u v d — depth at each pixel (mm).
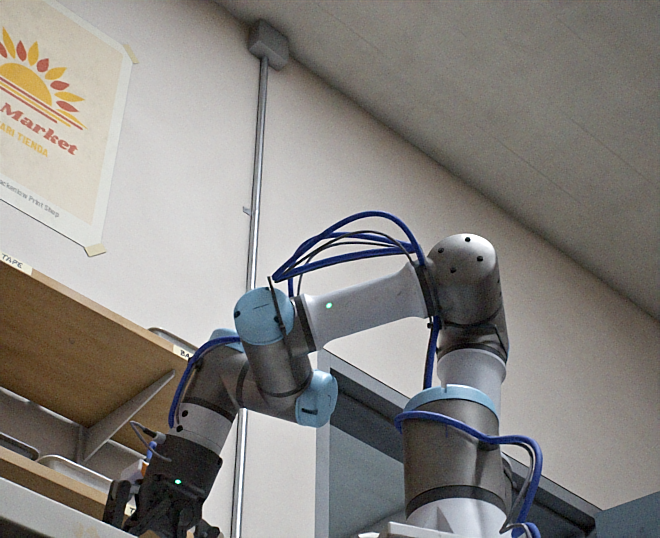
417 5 3332
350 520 5174
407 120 3620
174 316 2635
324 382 1449
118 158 2757
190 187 2879
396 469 4904
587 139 3668
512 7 3334
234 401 1485
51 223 2518
